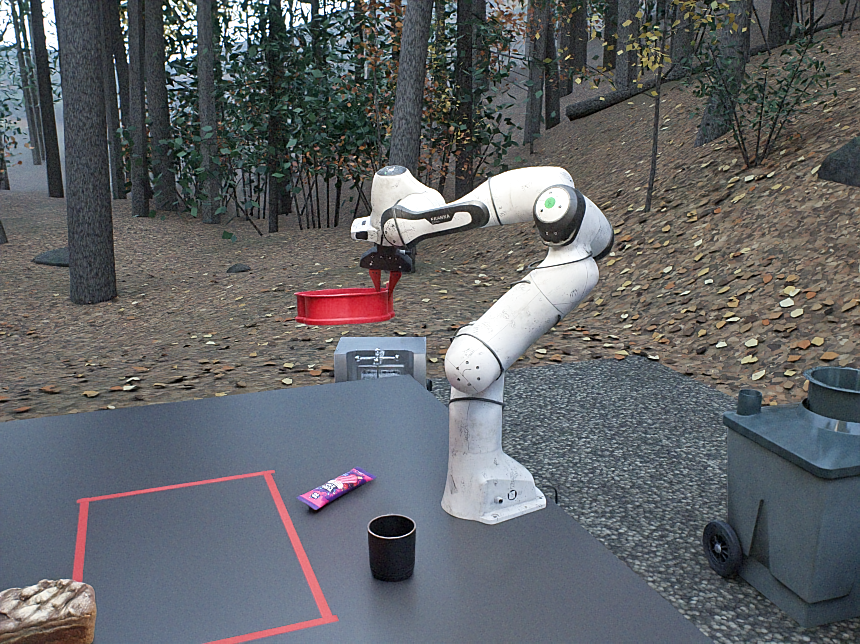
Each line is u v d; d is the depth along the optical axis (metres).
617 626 1.271
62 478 1.808
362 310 1.942
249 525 1.595
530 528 1.581
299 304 2.016
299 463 1.887
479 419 1.580
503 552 1.493
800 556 2.531
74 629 1.191
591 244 1.531
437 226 1.664
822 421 2.572
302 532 1.568
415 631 1.260
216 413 2.214
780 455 2.553
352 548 1.508
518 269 8.312
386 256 1.900
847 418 2.539
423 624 1.278
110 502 1.693
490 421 1.586
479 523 1.601
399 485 1.771
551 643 1.230
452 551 1.497
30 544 1.523
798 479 2.502
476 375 1.478
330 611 1.312
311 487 1.762
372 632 1.258
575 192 1.468
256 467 1.865
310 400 2.317
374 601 1.340
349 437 2.043
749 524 2.765
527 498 1.665
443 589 1.374
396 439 2.029
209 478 1.808
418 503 1.686
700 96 8.013
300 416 2.190
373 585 1.387
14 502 1.693
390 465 1.875
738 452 2.781
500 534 1.558
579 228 1.474
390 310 2.054
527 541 1.532
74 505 1.680
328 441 2.017
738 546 2.783
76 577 1.412
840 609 2.596
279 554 1.487
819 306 5.354
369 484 1.776
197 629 1.266
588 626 1.271
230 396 2.352
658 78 7.685
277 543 1.527
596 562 1.457
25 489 1.754
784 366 4.930
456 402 1.616
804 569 2.519
